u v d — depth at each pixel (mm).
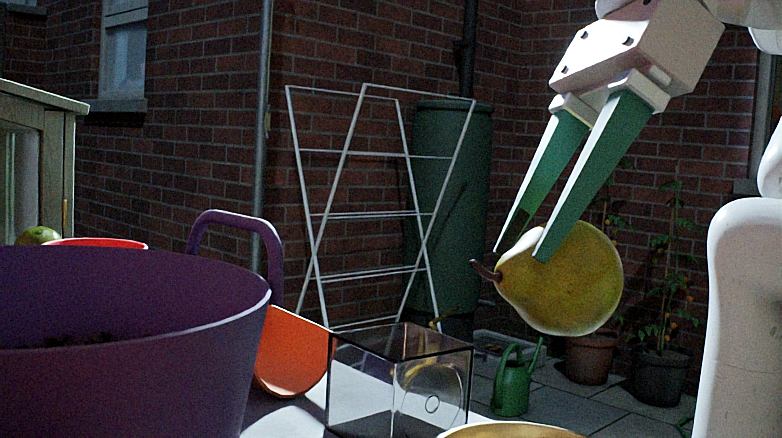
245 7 2787
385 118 3187
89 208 3952
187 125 3134
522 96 3907
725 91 3127
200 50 3037
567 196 375
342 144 3019
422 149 3065
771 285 623
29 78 4370
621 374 3546
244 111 2813
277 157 2779
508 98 3856
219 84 2937
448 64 3456
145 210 3452
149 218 3424
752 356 632
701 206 3231
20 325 470
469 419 566
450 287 3078
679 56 368
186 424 318
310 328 635
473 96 3630
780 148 681
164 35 3264
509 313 4026
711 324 673
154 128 3357
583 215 3672
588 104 448
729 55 3104
